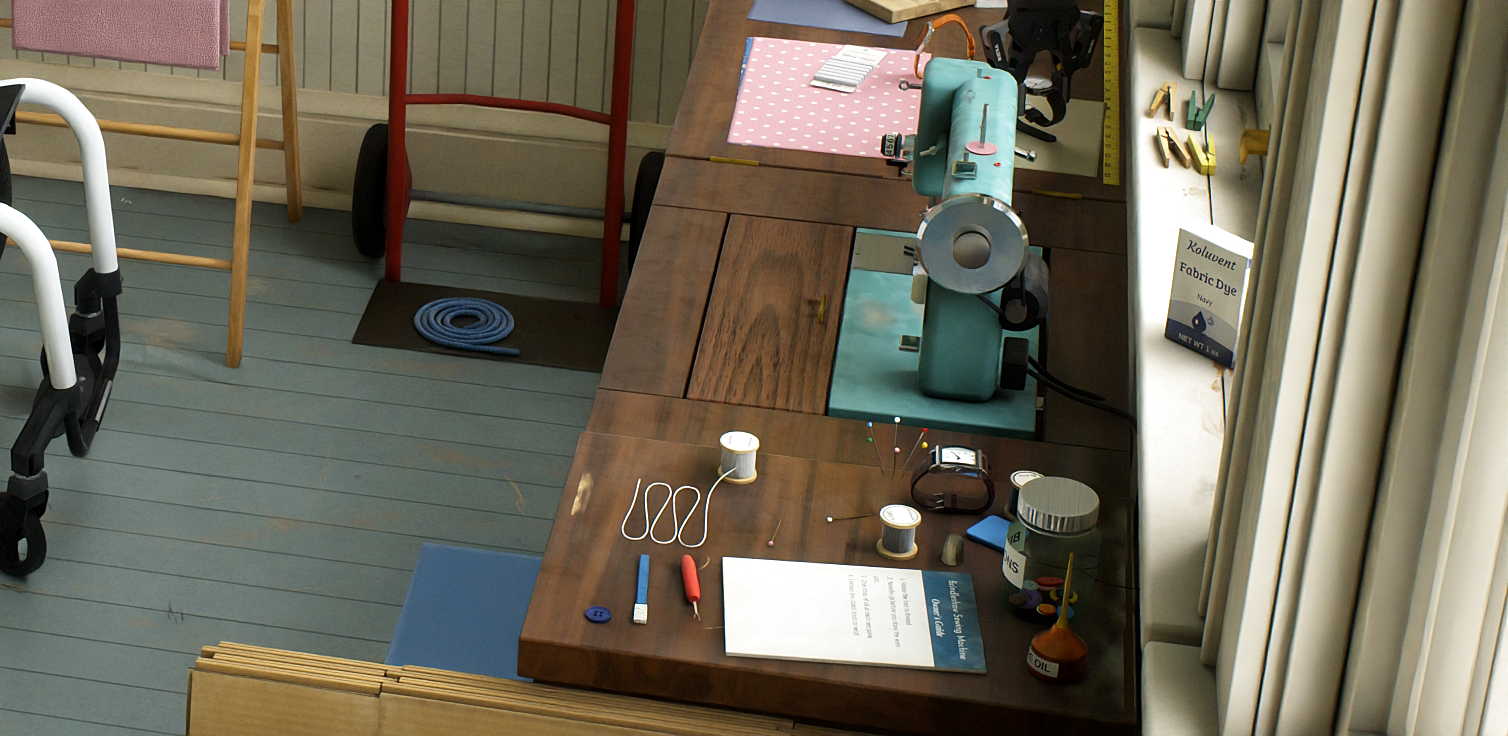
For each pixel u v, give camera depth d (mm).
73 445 3988
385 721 2547
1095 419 2875
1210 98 3051
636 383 2937
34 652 3863
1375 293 1934
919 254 2813
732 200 3288
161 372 4498
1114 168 3356
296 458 4281
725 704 2504
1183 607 2268
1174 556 2329
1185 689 2176
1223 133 3002
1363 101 1899
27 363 4523
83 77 5012
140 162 5042
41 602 3963
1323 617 2031
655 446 2797
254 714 2575
